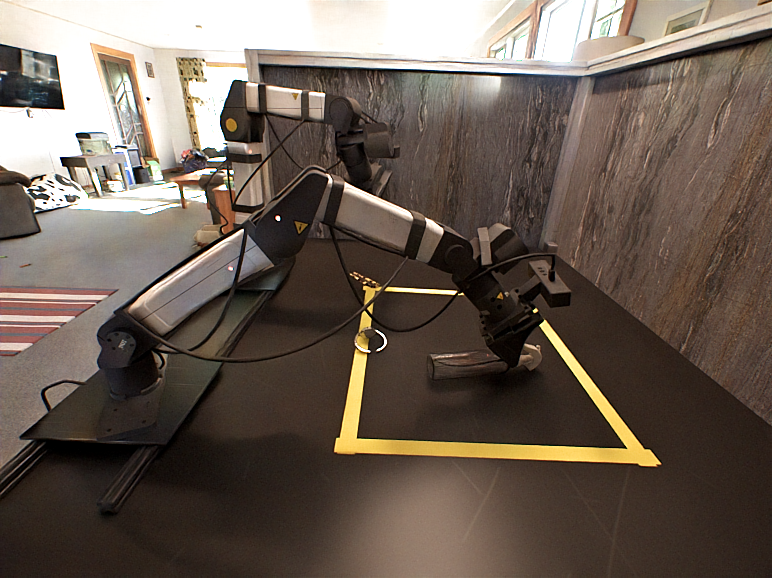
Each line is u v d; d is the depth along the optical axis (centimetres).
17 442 136.9
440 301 93.7
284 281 101.7
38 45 490.8
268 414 55.6
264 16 471.3
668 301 79.2
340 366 67.2
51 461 46.8
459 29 496.3
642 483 47.0
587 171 114.2
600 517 42.7
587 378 66.6
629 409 59.6
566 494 45.2
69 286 260.7
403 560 37.7
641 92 90.8
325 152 126.7
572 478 47.3
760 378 59.3
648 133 87.7
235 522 40.6
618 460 50.1
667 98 82.1
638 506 44.1
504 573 36.9
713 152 69.7
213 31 564.9
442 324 82.9
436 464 48.5
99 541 38.3
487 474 47.4
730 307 64.9
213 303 88.1
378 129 75.1
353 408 57.4
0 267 287.3
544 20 302.8
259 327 78.7
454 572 36.8
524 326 57.7
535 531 40.9
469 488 45.5
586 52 165.3
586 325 84.9
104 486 43.9
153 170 683.5
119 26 556.9
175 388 56.4
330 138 124.7
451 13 427.6
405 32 524.0
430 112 120.4
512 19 377.8
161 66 737.2
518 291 62.7
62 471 45.5
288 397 59.2
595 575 37.0
